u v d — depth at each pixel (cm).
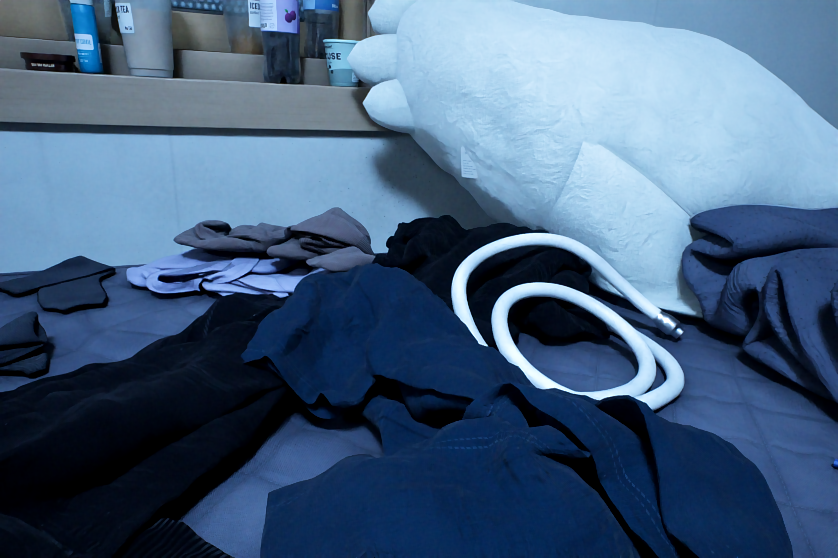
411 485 30.7
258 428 44.6
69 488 36.2
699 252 72.1
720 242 70.5
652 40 80.3
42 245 93.6
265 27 94.5
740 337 71.8
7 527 28.5
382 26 92.3
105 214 95.1
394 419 44.0
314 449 46.4
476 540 28.7
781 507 42.7
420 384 42.9
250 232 85.6
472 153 86.9
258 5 97.7
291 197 104.2
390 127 93.5
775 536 31.4
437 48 83.7
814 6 129.5
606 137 76.5
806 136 80.1
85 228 94.8
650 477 33.0
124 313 71.1
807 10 129.2
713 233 70.5
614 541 30.1
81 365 57.8
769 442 50.0
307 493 34.6
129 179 94.7
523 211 86.5
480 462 33.5
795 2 127.5
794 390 59.5
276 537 32.5
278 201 103.7
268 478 43.0
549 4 109.1
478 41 81.4
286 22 94.2
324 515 31.5
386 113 91.7
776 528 31.9
